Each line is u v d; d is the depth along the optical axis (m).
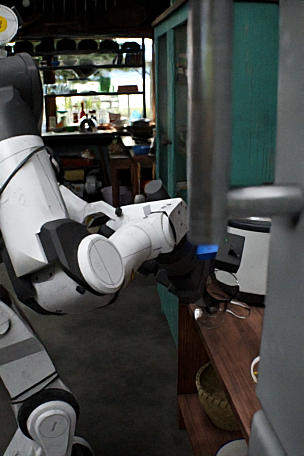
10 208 0.552
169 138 1.965
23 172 0.556
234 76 1.478
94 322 2.580
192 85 0.216
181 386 1.712
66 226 0.558
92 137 4.882
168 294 2.225
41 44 4.626
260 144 1.560
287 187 0.239
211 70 0.209
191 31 0.209
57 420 0.957
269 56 1.470
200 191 0.228
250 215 0.238
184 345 1.655
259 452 0.317
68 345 2.352
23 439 1.047
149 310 2.709
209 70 0.209
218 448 1.443
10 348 0.891
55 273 0.574
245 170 1.582
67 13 4.798
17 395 0.949
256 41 1.450
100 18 4.858
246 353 1.020
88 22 4.855
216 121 0.216
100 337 2.427
